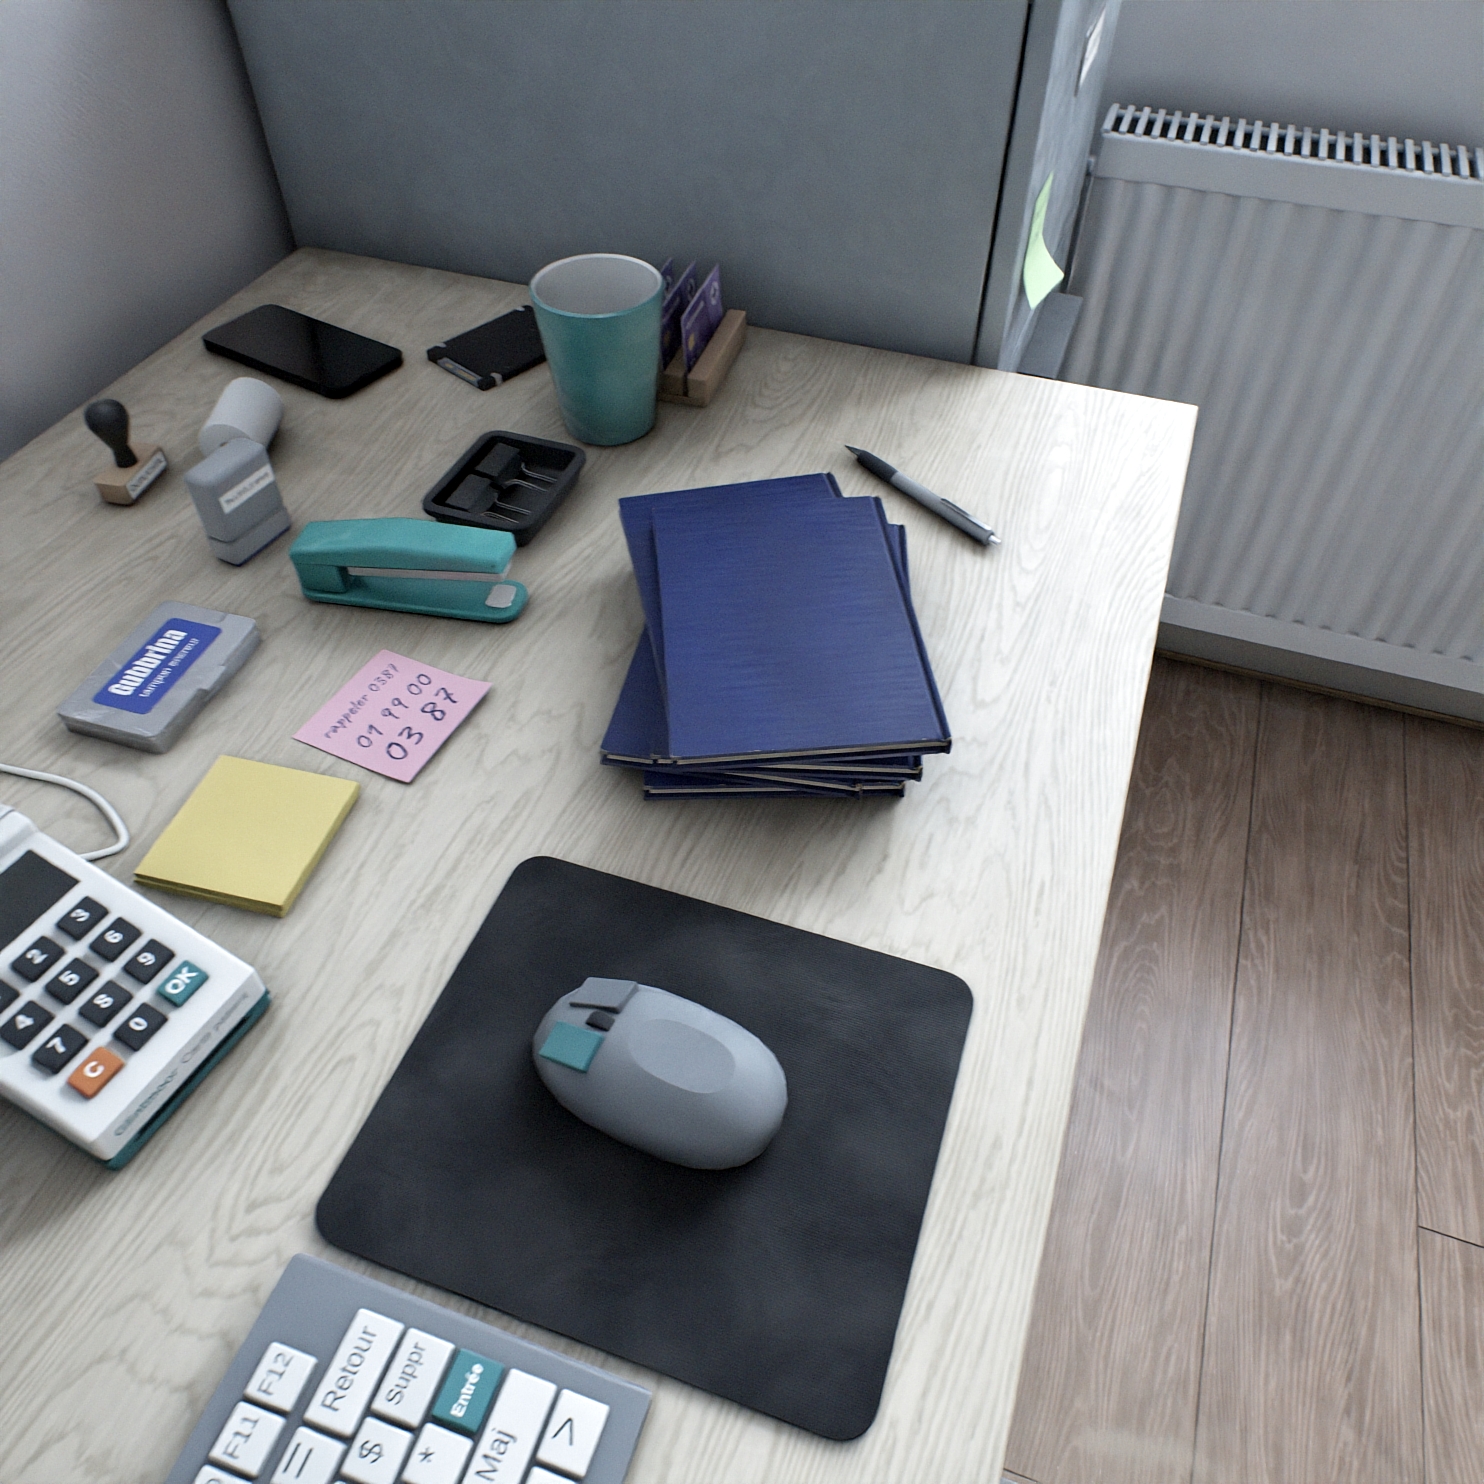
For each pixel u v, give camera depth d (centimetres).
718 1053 44.9
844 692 55.6
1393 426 128.9
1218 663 170.2
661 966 51.3
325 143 93.3
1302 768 157.9
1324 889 144.4
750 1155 44.3
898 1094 47.2
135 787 58.7
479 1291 42.1
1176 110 124.5
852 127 78.3
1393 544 138.3
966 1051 48.8
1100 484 76.3
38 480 76.7
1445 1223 116.7
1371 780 156.5
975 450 79.0
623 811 57.6
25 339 80.9
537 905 53.5
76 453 78.9
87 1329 41.5
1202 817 152.2
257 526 70.4
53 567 70.6
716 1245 43.2
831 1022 49.4
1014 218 79.1
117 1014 46.0
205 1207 44.4
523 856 55.8
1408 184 112.0
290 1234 43.8
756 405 82.9
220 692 63.3
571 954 51.7
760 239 86.1
